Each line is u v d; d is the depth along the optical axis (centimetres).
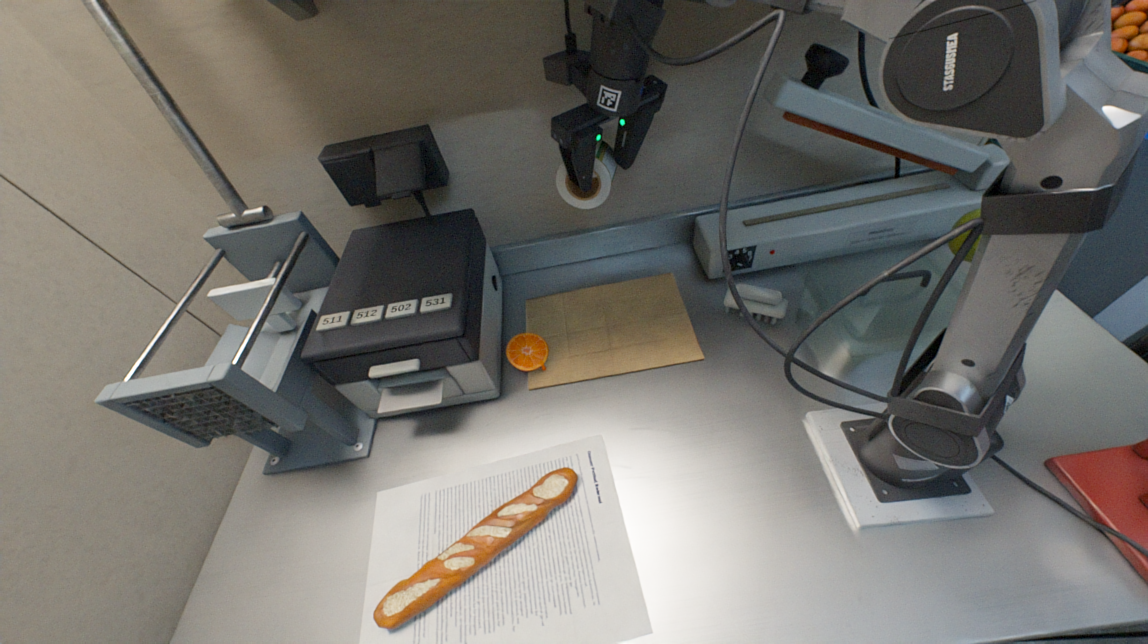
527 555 44.7
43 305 40.7
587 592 41.7
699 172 65.1
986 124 19.9
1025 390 47.9
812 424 48.2
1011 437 45.0
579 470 49.7
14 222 39.7
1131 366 47.9
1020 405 47.0
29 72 42.9
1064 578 37.0
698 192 67.9
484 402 58.0
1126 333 125.3
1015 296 24.9
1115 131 18.3
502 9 46.5
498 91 52.9
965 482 41.6
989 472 43.2
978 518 40.8
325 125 53.7
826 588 39.1
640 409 53.7
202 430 44.0
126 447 45.5
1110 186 19.6
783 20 24.8
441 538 47.1
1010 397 33.0
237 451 58.5
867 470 43.6
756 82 26.0
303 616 44.2
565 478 47.2
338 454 55.3
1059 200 20.8
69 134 45.4
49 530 38.3
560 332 63.4
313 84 50.0
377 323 47.5
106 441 43.8
